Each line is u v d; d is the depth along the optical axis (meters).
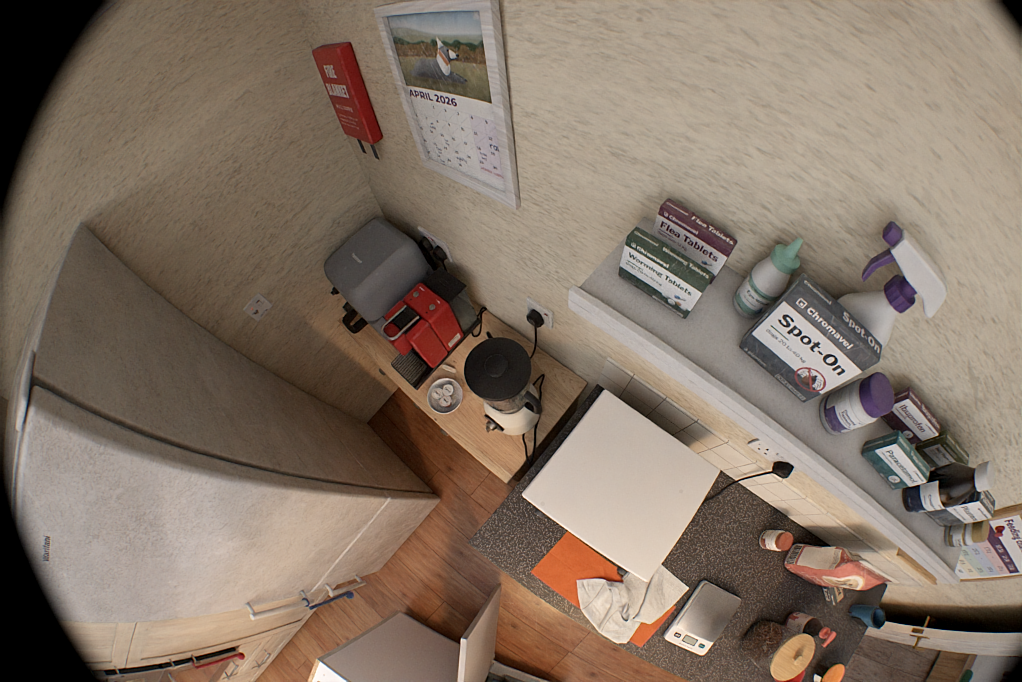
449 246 0.997
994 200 0.097
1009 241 0.099
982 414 0.198
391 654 0.910
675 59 0.245
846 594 0.683
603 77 0.310
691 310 0.362
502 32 0.318
